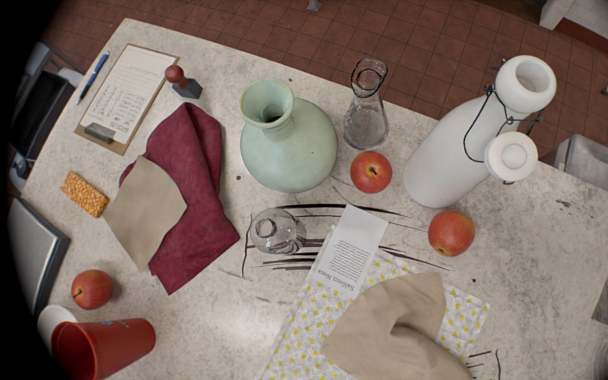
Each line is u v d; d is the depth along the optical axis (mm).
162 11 1765
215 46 567
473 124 251
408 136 496
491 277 433
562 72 1496
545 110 1446
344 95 522
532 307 418
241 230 473
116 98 548
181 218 448
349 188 480
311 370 412
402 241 454
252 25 1678
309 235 465
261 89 315
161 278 455
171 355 429
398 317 388
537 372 393
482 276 434
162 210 464
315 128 377
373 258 447
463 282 434
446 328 416
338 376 408
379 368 406
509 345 407
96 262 473
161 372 423
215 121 501
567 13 1432
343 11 1665
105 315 449
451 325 416
